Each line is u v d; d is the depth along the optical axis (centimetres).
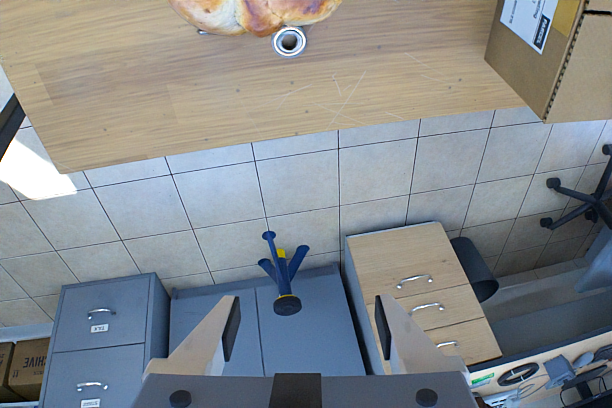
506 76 37.8
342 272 209.3
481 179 178.9
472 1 36.8
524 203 197.0
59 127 38.3
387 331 16.1
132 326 165.1
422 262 171.0
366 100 42.8
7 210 144.3
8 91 113.0
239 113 41.3
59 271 173.4
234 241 179.0
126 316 168.4
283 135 44.2
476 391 150.7
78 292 177.2
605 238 225.3
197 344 15.1
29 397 186.7
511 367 138.4
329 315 179.3
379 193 173.7
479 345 144.2
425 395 10.9
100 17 32.0
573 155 178.8
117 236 164.7
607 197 187.9
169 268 184.3
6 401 187.7
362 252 176.1
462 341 145.8
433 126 153.5
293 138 146.6
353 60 39.4
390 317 16.9
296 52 37.1
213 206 162.6
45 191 142.0
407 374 12.1
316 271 201.0
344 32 37.2
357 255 175.2
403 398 11.1
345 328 174.7
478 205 191.3
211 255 182.9
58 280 177.5
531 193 192.5
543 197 196.5
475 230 204.9
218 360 15.1
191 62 36.6
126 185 147.5
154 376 11.9
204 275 192.1
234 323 17.4
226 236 175.9
